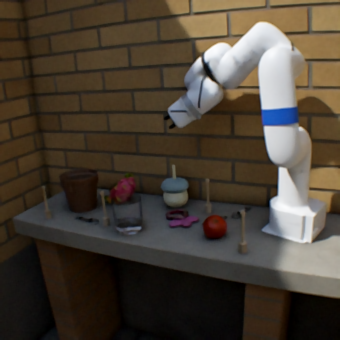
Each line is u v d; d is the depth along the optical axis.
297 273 0.767
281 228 0.913
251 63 0.869
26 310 1.434
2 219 1.306
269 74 0.745
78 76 1.283
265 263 0.809
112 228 1.046
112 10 1.143
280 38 0.813
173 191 1.117
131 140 1.265
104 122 1.292
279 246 0.876
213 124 1.112
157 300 1.445
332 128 0.956
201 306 1.352
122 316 1.573
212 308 1.332
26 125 1.386
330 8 0.863
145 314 1.503
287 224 0.898
